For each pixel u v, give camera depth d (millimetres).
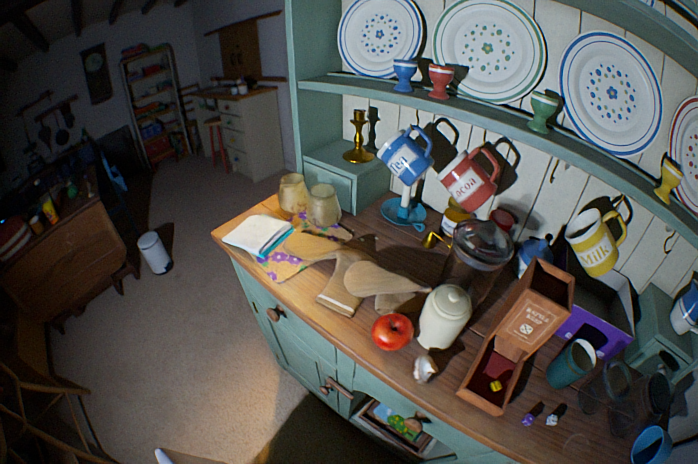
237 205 2325
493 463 355
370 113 705
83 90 1946
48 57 1304
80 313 1239
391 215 703
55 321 1105
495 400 330
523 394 332
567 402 297
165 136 3003
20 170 1570
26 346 723
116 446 753
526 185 508
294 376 1162
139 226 2130
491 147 527
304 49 558
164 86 2601
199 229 2076
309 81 572
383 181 748
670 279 273
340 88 525
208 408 1034
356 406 984
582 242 314
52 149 1909
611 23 189
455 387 365
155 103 2613
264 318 837
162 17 2239
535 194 501
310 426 1008
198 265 1766
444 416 332
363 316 481
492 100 433
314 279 550
